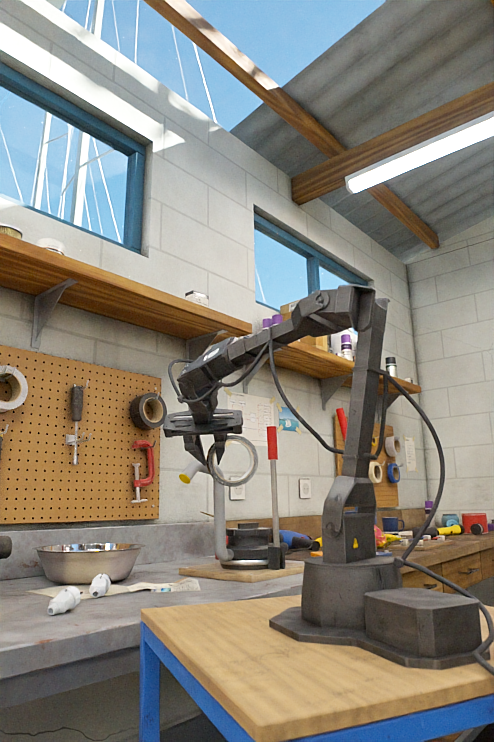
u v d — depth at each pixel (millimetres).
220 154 2310
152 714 738
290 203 2698
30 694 727
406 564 644
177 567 1545
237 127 2532
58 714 1350
